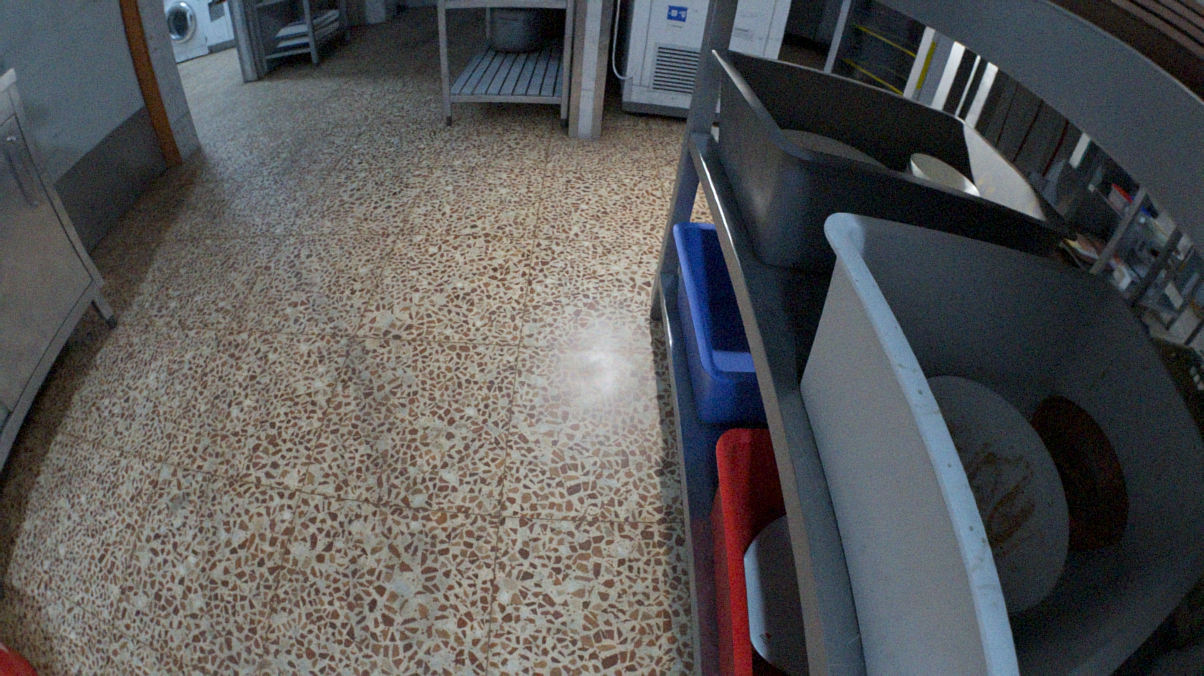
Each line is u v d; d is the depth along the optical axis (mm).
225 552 716
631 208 1498
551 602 748
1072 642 168
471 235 1356
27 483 661
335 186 1513
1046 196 1753
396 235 1341
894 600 255
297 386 980
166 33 1304
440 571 765
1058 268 365
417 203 1452
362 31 3083
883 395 289
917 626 223
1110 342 376
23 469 679
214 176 1585
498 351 1089
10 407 587
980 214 454
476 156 1666
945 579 204
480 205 1457
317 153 1679
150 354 988
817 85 671
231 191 1502
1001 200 585
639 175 1641
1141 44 69
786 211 495
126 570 632
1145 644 220
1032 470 317
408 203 1451
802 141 686
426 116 1901
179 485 782
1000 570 262
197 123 2002
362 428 931
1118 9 70
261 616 656
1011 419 347
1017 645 243
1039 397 460
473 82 1830
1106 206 1692
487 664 670
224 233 1330
